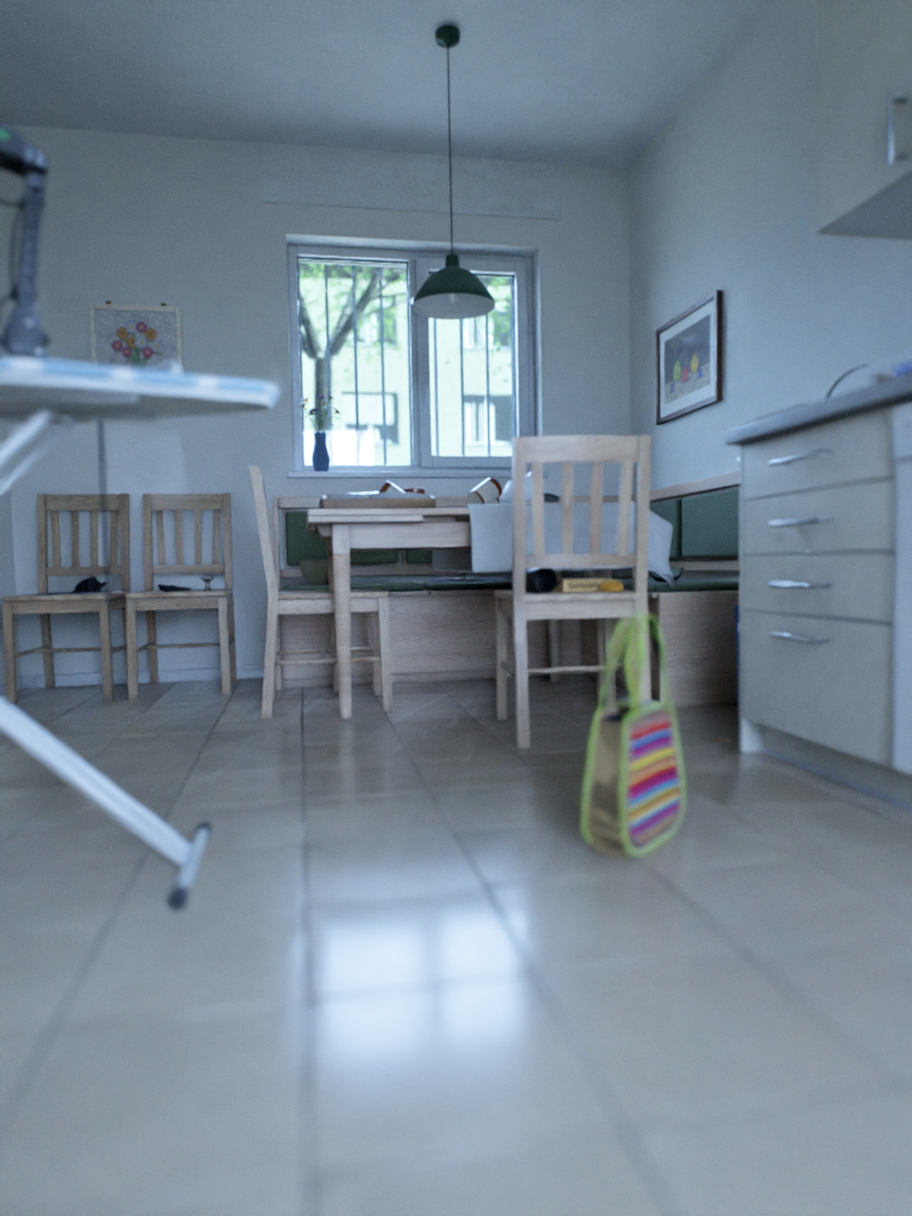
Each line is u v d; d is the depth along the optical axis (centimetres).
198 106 365.3
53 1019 100.6
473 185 416.6
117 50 324.8
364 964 112.9
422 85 352.8
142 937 122.6
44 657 382.7
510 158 418.0
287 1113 82.3
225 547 394.7
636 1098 83.7
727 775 207.1
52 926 126.9
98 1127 80.8
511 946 117.2
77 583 392.5
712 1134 78.2
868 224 220.6
